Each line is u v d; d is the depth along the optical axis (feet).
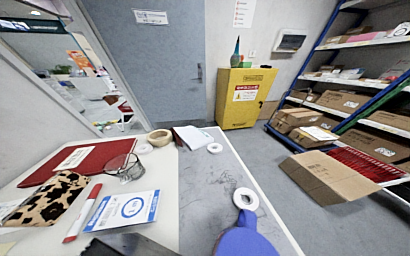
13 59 1.210
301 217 2.560
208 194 0.947
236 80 3.772
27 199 0.696
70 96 7.292
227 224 0.770
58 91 6.544
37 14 15.830
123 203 0.832
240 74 3.641
